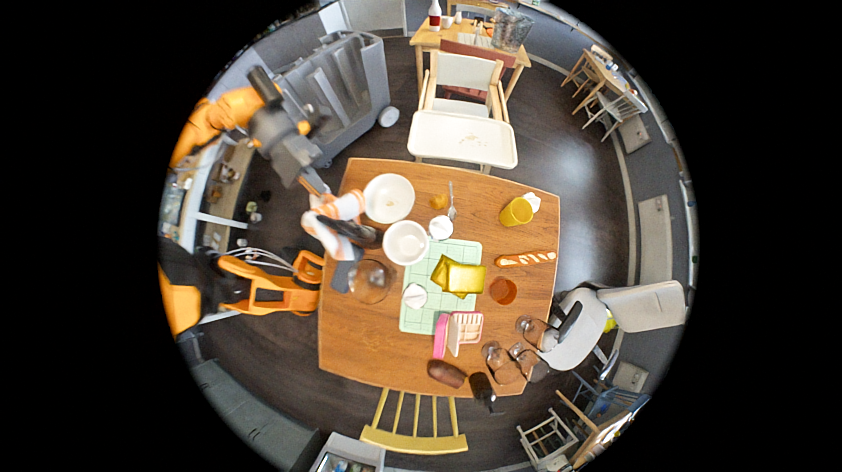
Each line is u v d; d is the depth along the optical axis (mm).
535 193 535
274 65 1277
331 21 933
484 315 501
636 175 1112
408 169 539
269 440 583
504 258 491
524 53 631
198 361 942
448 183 535
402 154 1322
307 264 905
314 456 804
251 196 1300
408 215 526
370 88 840
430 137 561
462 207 529
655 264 832
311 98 809
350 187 534
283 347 1172
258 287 438
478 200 531
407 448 359
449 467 1031
